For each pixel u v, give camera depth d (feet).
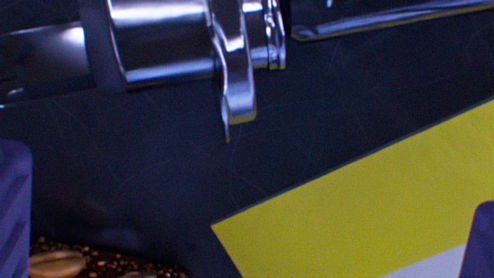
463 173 0.599
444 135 0.591
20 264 0.278
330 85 0.593
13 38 0.473
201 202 0.643
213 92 0.558
